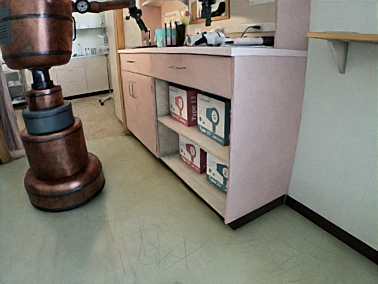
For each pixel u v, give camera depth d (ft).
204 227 3.793
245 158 3.173
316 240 3.306
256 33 3.859
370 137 2.611
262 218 3.915
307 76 3.273
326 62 2.933
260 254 3.181
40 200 3.864
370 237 2.786
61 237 3.492
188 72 3.469
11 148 6.454
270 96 3.024
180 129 4.428
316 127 3.344
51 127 3.764
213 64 2.890
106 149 6.743
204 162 4.729
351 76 2.665
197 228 3.776
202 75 3.165
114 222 3.906
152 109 5.159
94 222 3.884
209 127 3.939
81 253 3.212
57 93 3.848
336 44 2.435
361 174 2.809
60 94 3.943
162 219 3.999
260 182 3.556
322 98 3.138
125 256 3.212
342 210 3.161
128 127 7.482
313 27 2.949
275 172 3.683
